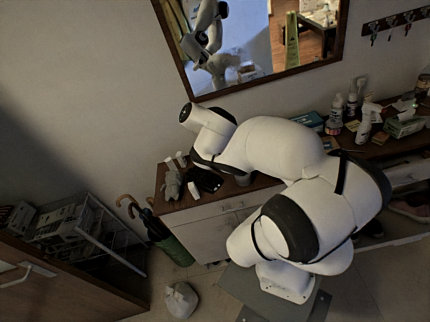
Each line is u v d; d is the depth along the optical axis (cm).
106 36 86.1
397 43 102.0
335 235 30.3
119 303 142.8
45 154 120.3
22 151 117.2
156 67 96.5
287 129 35.2
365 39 99.0
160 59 94.5
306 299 78.3
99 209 158.4
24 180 131.1
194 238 130.5
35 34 82.6
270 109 118.6
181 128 120.0
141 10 81.7
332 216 30.0
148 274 184.1
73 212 131.5
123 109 108.1
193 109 65.0
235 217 120.3
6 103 98.8
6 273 96.0
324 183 32.5
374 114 115.4
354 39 98.5
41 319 136.7
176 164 128.4
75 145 118.8
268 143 36.3
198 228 123.4
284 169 34.8
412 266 142.2
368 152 100.4
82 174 133.6
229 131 63.5
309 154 33.7
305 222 29.4
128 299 143.2
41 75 92.7
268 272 77.4
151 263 190.1
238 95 110.7
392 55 105.8
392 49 103.7
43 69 91.2
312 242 29.3
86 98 102.0
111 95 102.6
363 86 114.7
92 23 82.6
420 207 104.3
